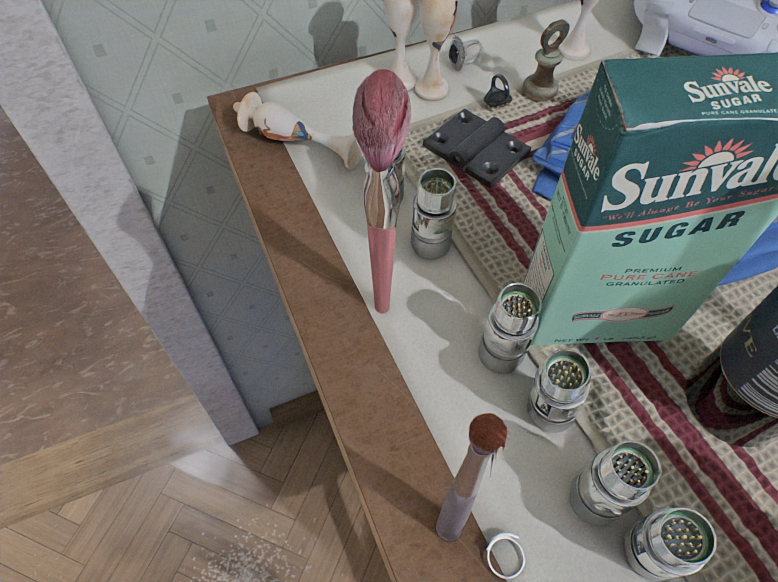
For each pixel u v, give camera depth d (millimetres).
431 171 366
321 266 401
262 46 524
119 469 1119
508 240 410
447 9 427
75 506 1082
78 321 1291
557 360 302
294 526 1066
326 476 1115
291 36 527
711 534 250
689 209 260
